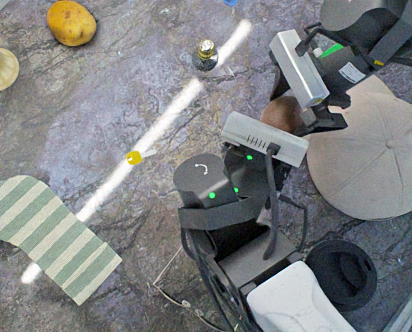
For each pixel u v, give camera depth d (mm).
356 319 801
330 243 711
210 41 856
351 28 564
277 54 621
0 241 854
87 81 923
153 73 922
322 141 794
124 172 876
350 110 779
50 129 902
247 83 910
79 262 836
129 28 948
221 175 528
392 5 550
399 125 757
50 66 934
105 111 907
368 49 606
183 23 946
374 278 697
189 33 940
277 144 561
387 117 757
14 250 849
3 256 847
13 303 827
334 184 787
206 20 946
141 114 903
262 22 940
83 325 814
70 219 856
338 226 838
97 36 946
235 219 525
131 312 816
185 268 830
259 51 925
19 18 962
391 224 836
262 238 533
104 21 954
